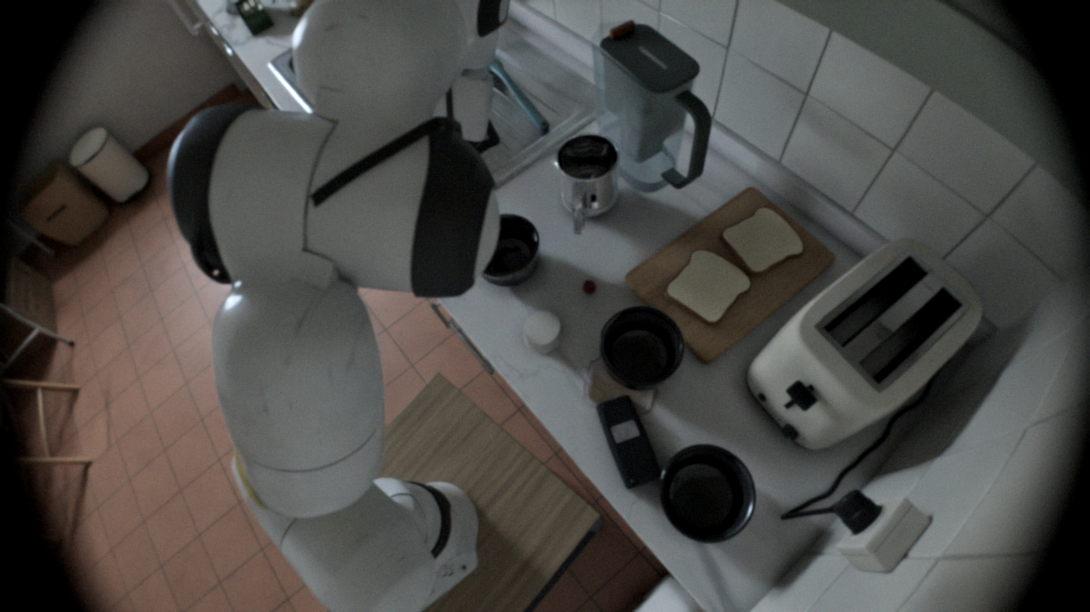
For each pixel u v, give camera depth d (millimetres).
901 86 564
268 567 1536
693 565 628
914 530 396
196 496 1667
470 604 715
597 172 871
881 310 623
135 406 1859
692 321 755
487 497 781
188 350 1944
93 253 2282
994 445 403
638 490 677
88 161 2077
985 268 620
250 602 1491
